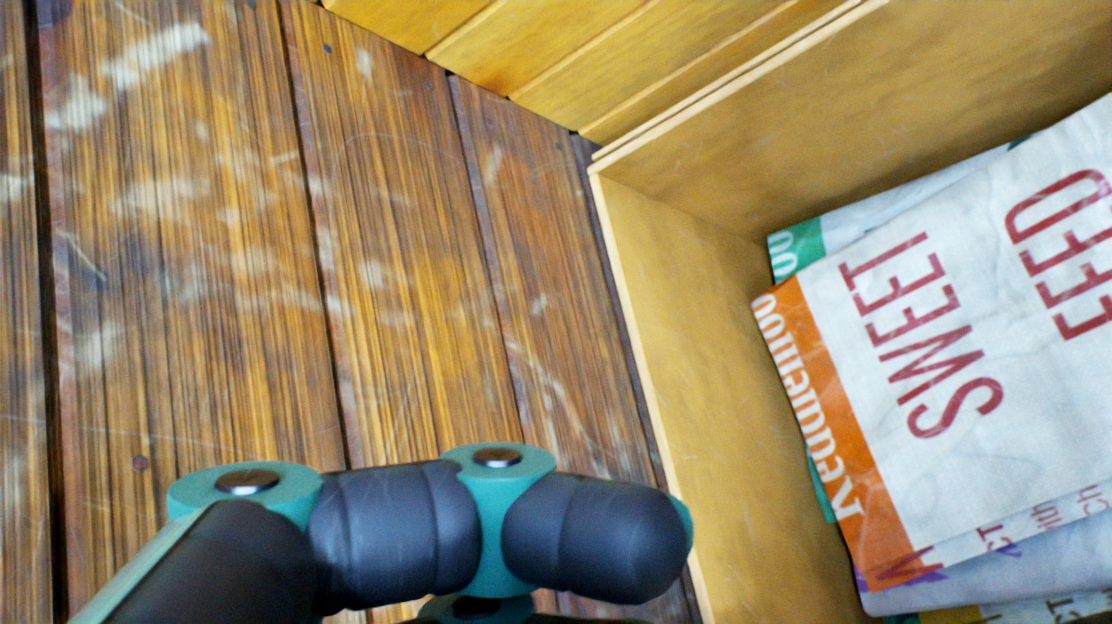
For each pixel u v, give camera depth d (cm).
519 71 71.8
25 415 37.8
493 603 10.2
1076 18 71.3
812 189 88.2
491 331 62.2
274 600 7.8
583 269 74.0
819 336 81.6
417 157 63.1
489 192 68.0
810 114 75.5
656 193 82.1
